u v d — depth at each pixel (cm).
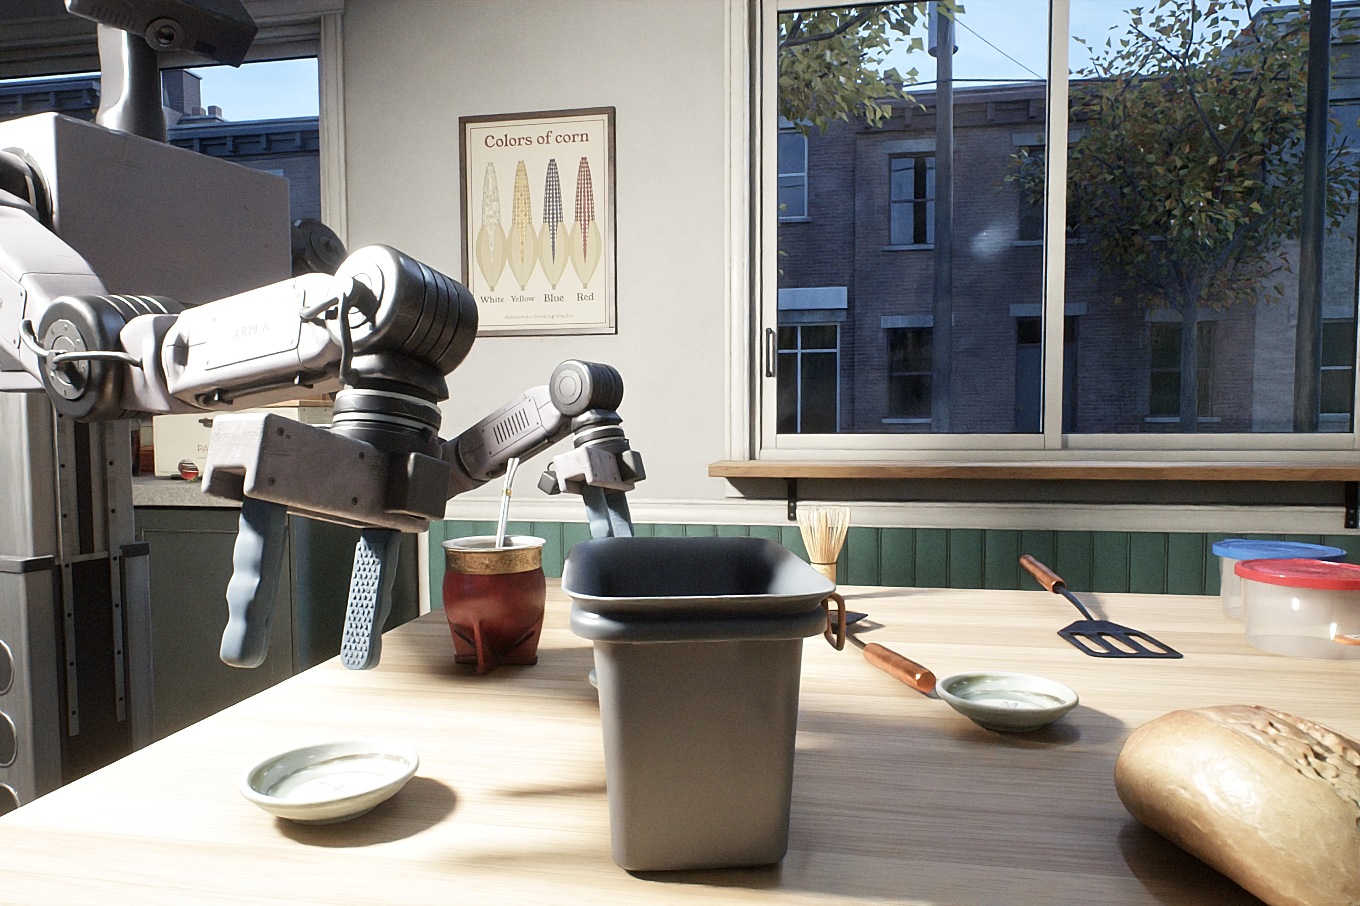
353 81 272.1
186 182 103.1
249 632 47.2
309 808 48.2
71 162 91.6
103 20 97.3
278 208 114.5
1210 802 41.2
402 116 270.0
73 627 112.2
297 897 43.1
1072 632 92.7
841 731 65.2
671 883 44.2
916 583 249.8
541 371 266.7
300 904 42.5
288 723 67.4
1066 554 242.4
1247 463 229.1
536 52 261.6
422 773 57.9
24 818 51.6
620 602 41.7
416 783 56.3
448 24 265.9
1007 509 244.0
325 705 71.5
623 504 112.7
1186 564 237.3
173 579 221.9
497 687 76.1
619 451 111.3
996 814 51.7
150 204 99.3
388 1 268.8
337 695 74.1
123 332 68.6
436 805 53.2
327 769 55.9
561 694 74.1
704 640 42.2
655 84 256.0
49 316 70.8
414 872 45.4
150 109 104.9
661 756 44.0
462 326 58.2
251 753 61.4
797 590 48.8
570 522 266.6
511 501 268.7
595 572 58.4
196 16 102.5
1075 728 65.6
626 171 258.9
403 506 52.9
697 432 259.4
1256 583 234.5
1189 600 109.4
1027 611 103.9
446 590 80.1
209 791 55.3
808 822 50.8
